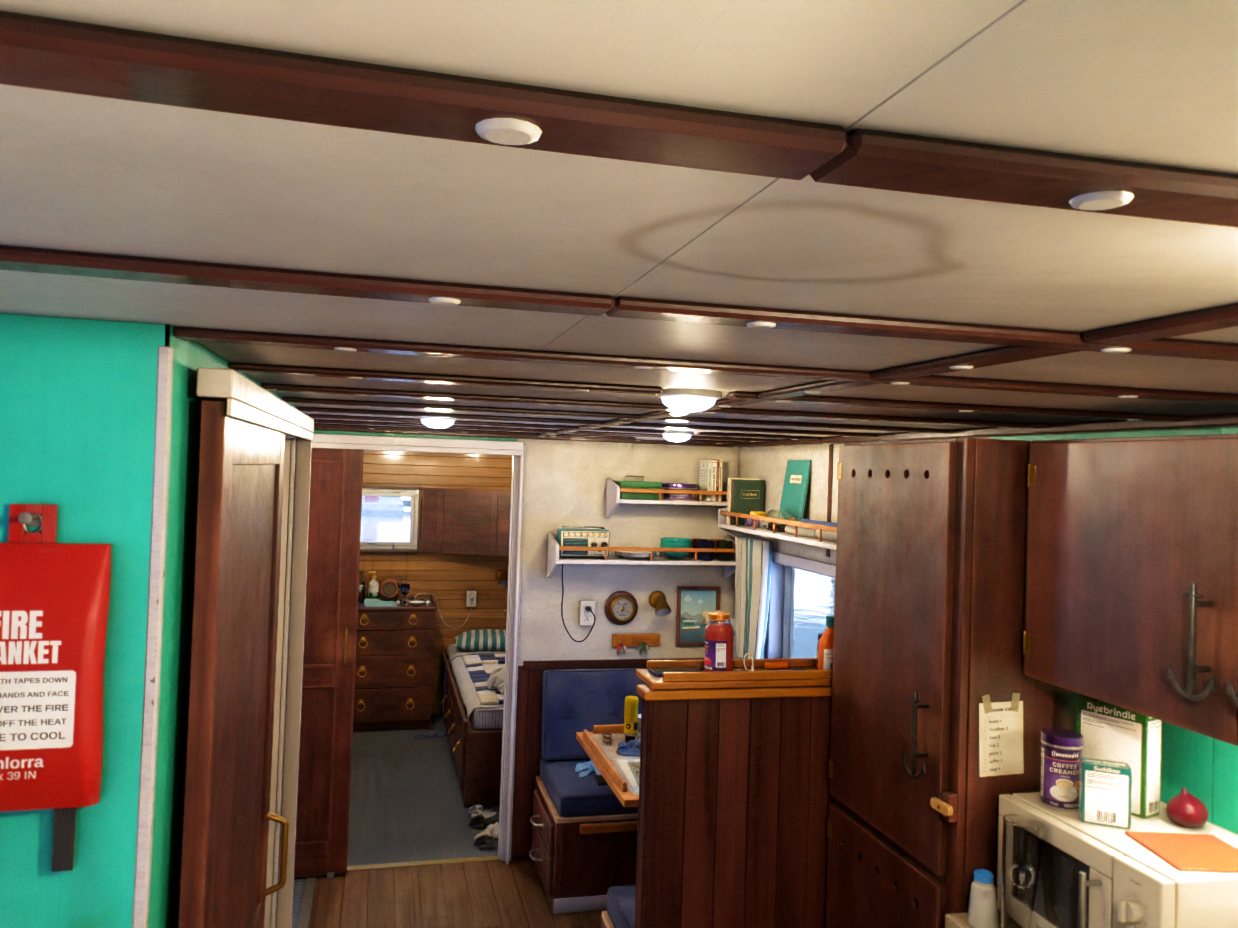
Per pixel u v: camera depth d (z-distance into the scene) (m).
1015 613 2.118
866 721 2.441
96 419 1.132
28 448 1.114
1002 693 2.110
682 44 0.351
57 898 1.122
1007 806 2.048
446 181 0.529
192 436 1.304
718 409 2.235
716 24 0.334
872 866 2.390
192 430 1.303
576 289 0.832
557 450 4.510
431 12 0.333
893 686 2.320
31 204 0.615
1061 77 0.370
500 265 0.744
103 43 0.351
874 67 0.365
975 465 2.097
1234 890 1.687
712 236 0.631
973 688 2.092
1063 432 2.404
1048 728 2.056
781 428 3.154
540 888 4.162
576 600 4.531
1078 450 1.947
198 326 1.158
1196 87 0.376
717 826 2.576
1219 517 1.620
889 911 2.307
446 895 4.068
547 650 4.497
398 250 0.705
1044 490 2.041
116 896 1.137
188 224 0.650
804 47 0.350
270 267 0.785
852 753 2.507
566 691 4.414
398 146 0.474
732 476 4.723
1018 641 2.120
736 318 0.885
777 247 0.655
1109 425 2.250
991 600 2.104
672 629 4.646
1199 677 1.649
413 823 4.861
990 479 2.104
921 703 2.200
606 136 0.415
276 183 0.545
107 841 1.134
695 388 1.768
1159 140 0.434
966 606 2.094
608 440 4.508
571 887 3.953
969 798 2.089
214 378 1.251
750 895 2.599
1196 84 0.374
